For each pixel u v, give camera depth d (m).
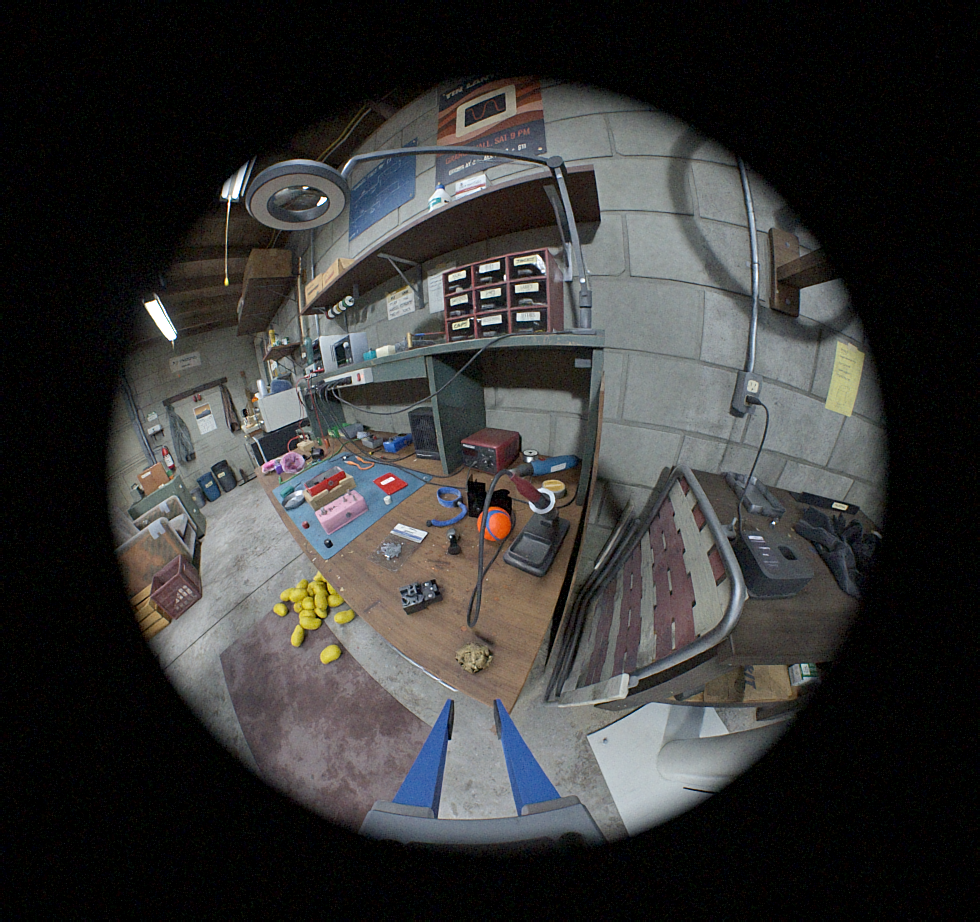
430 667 0.206
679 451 0.532
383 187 0.448
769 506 0.318
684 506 0.414
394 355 0.518
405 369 0.528
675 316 0.384
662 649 0.266
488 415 0.781
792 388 0.271
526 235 0.436
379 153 0.113
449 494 0.556
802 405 0.263
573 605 0.943
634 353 0.486
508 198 0.285
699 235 0.241
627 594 0.552
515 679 0.194
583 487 0.462
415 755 0.362
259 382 1.080
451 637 0.246
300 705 0.406
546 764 0.343
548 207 0.312
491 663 0.214
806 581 0.115
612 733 0.396
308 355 1.076
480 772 0.328
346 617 0.814
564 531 0.403
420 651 0.225
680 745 0.236
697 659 0.205
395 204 0.486
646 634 0.345
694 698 0.315
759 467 0.402
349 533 0.422
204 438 1.626
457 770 0.331
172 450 1.157
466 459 0.648
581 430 0.652
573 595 0.994
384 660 0.697
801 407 0.267
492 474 0.637
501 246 0.480
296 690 0.456
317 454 0.790
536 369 0.630
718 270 0.265
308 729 0.331
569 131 0.188
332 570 0.331
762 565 0.164
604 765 0.297
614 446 0.623
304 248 0.775
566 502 0.503
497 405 0.751
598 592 0.810
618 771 0.263
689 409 0.469
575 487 0.556
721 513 0.344
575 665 0.680
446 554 0.382
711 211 0.185
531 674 0.669
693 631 0.217
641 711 0.438
